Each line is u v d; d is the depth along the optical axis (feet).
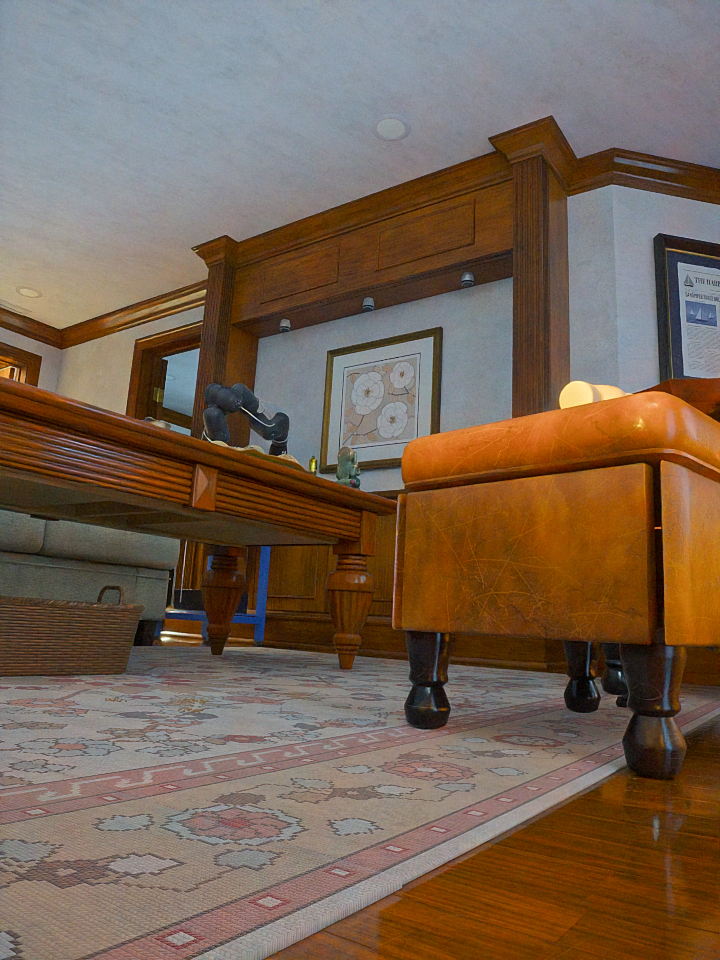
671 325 10.686
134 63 9.619
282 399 14.304
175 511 5.380
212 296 14.363
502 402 11.429
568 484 2.755
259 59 9.462
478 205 11.407
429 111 10.295
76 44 9.303
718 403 4.082
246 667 6.278
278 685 4.827
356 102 10.195
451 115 10.351
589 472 2.698
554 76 9.457
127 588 9.070
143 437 4.645
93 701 3.432
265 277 14.040
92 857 1.298
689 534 2.517
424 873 1.373
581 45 8.896
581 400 3.198
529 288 10.180
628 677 2.507
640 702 2.449
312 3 8.512
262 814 1.667
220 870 1.280
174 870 1.264
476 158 11.259
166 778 1.964
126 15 8.799
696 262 11.003
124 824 1.516
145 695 3.811
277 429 12.309
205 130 10.968
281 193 12.562
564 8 8.356
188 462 5.152
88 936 0.978
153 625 9.497
